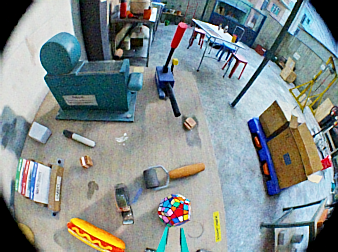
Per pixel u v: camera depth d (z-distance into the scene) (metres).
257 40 4.700
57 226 0.164
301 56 3.475
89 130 0.347
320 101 2.715
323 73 2.385
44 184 0.191
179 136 0.403
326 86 2.367
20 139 0.226
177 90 0.521
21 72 0.197
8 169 0.141
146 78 0.528
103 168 0.299
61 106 0.335
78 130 0.337
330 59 1.179
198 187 0.323
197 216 0.276
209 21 4.115
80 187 0.252
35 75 0.283
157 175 0.322
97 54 0.744
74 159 0.287
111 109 0.389
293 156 0.891
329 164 1.226
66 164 0.271
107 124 0.373
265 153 1.252
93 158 0.306
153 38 2.540
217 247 0.224
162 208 0.234
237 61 1.968
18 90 0.201
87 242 0.151
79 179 0.263
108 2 0.752
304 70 3.517
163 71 0.468
